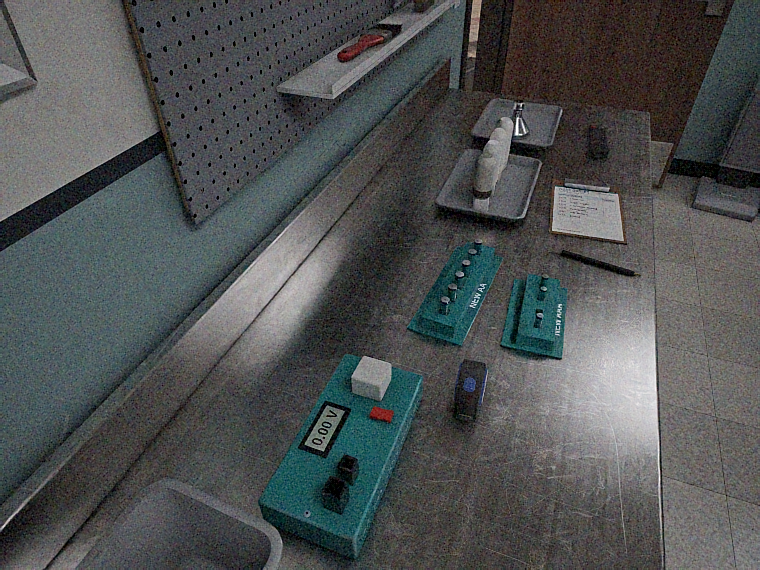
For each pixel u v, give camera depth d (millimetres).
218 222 769
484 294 899
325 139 1039
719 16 2392
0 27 419
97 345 604
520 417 705
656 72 2623
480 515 600
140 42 539
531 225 1074
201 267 755
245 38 692
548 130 1441
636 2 2477
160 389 670
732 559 1407
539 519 596
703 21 2426
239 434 688
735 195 2765
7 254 477
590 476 637
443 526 591
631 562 559
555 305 843
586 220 1080
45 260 515
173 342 683
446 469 646
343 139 1121
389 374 672
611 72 2699
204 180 680
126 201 595
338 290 917
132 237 616
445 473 642
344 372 703
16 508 509
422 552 569
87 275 567
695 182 3039
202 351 739
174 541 537
